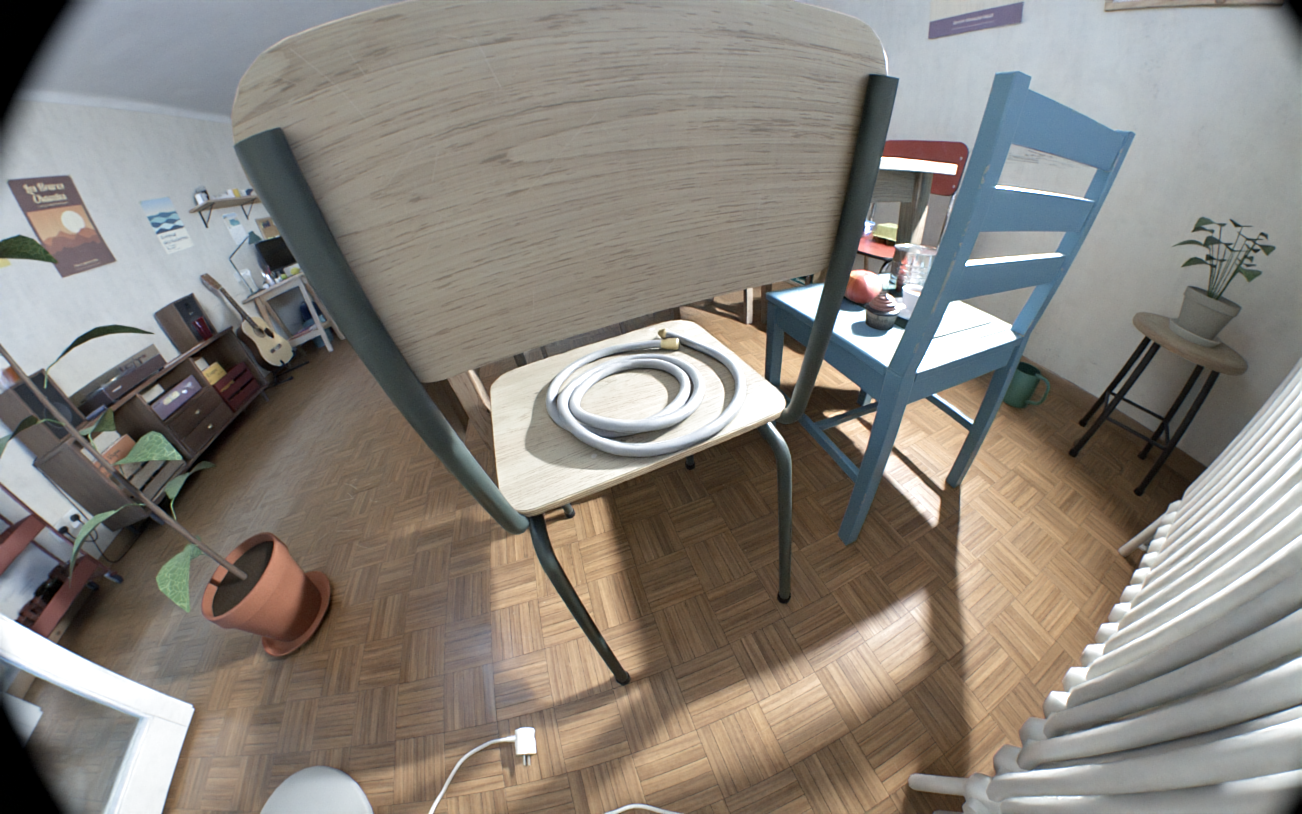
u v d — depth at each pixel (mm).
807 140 202
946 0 776
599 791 418
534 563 788
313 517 946
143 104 847
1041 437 868
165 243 1226
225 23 802
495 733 490
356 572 773
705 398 484
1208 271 456
